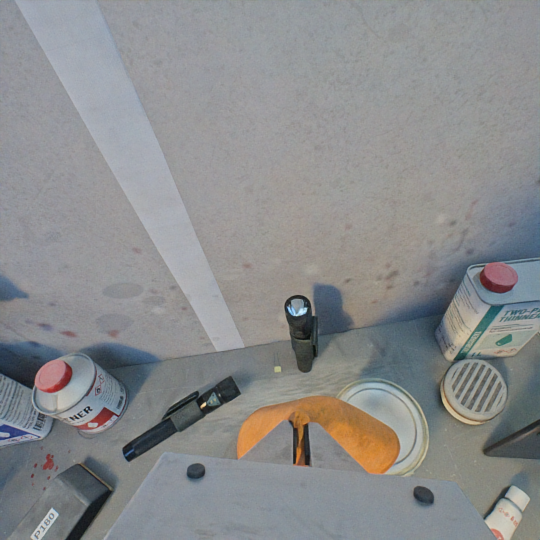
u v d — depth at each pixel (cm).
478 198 37.0
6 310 42.0
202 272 40.9
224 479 10.7
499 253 45.4
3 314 42.5
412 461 37.9
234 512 9.3
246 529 8.8
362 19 22.7
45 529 40.1
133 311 45.5
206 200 32.8
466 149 31.8
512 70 26.6
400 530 9.1
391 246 41.5
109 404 48.4
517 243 44.1
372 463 24.8
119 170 29.1
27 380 57.2
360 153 30.8
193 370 55.1
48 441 50.4
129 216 33.1
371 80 25.9
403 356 52.4
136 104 25.1
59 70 22.7
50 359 52.7
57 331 46.9
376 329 55.9
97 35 21.5
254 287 44.6
